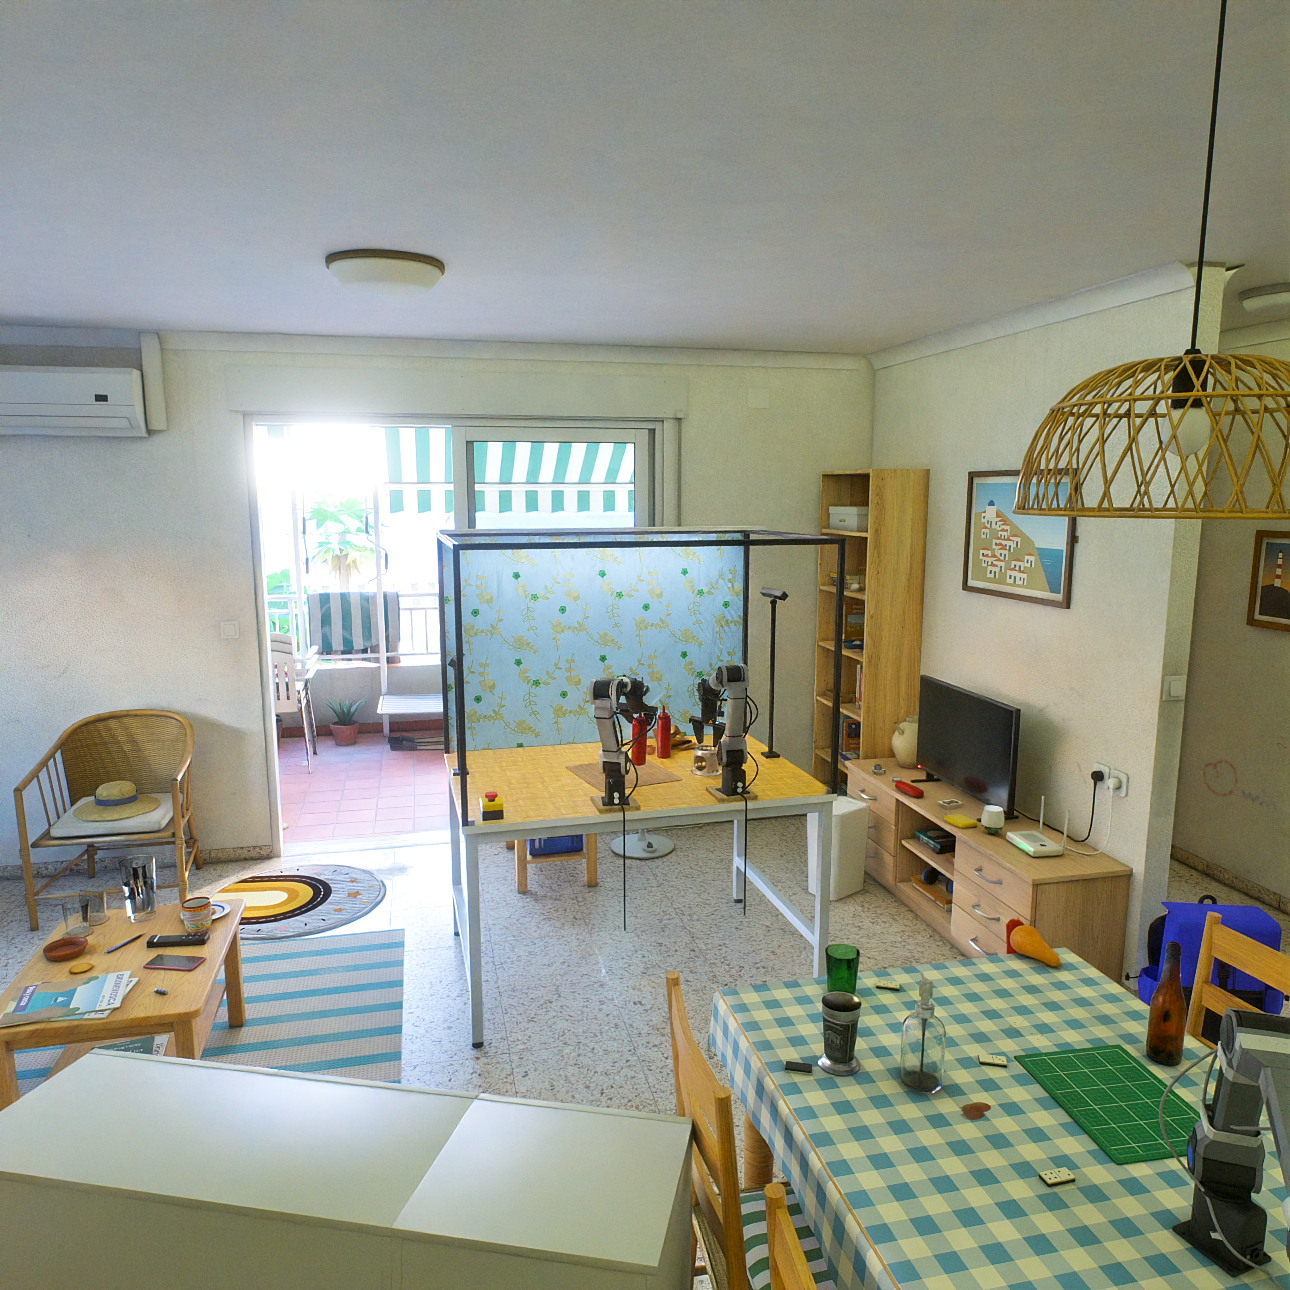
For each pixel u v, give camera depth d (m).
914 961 3.760
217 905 3.211
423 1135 1.575
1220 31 1.226
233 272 3.155
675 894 4.385
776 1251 1.229
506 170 2.151
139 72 1.646
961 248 2.846
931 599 4.651
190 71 1.642
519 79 1.675
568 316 3.955
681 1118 1.628
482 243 2.786
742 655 4.148
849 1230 1.423
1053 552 3.731
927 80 1.679
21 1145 1.535
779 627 5.239
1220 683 4.484
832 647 5.082
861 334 4.414
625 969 3.698
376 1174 1.474
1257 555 4.234
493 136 1.944
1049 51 1.568
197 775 4.677
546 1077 3.018
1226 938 2.004
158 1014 2.566
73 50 1.564
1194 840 4.673
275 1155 1.518
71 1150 1.524
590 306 3.740
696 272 3.158
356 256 2.859
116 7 1.425
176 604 4.532
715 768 3.572
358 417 4.593
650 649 4.042
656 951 3.842
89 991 2.664
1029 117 1.846
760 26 1.484
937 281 3.295
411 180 2.220
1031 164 2.112
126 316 3.952
